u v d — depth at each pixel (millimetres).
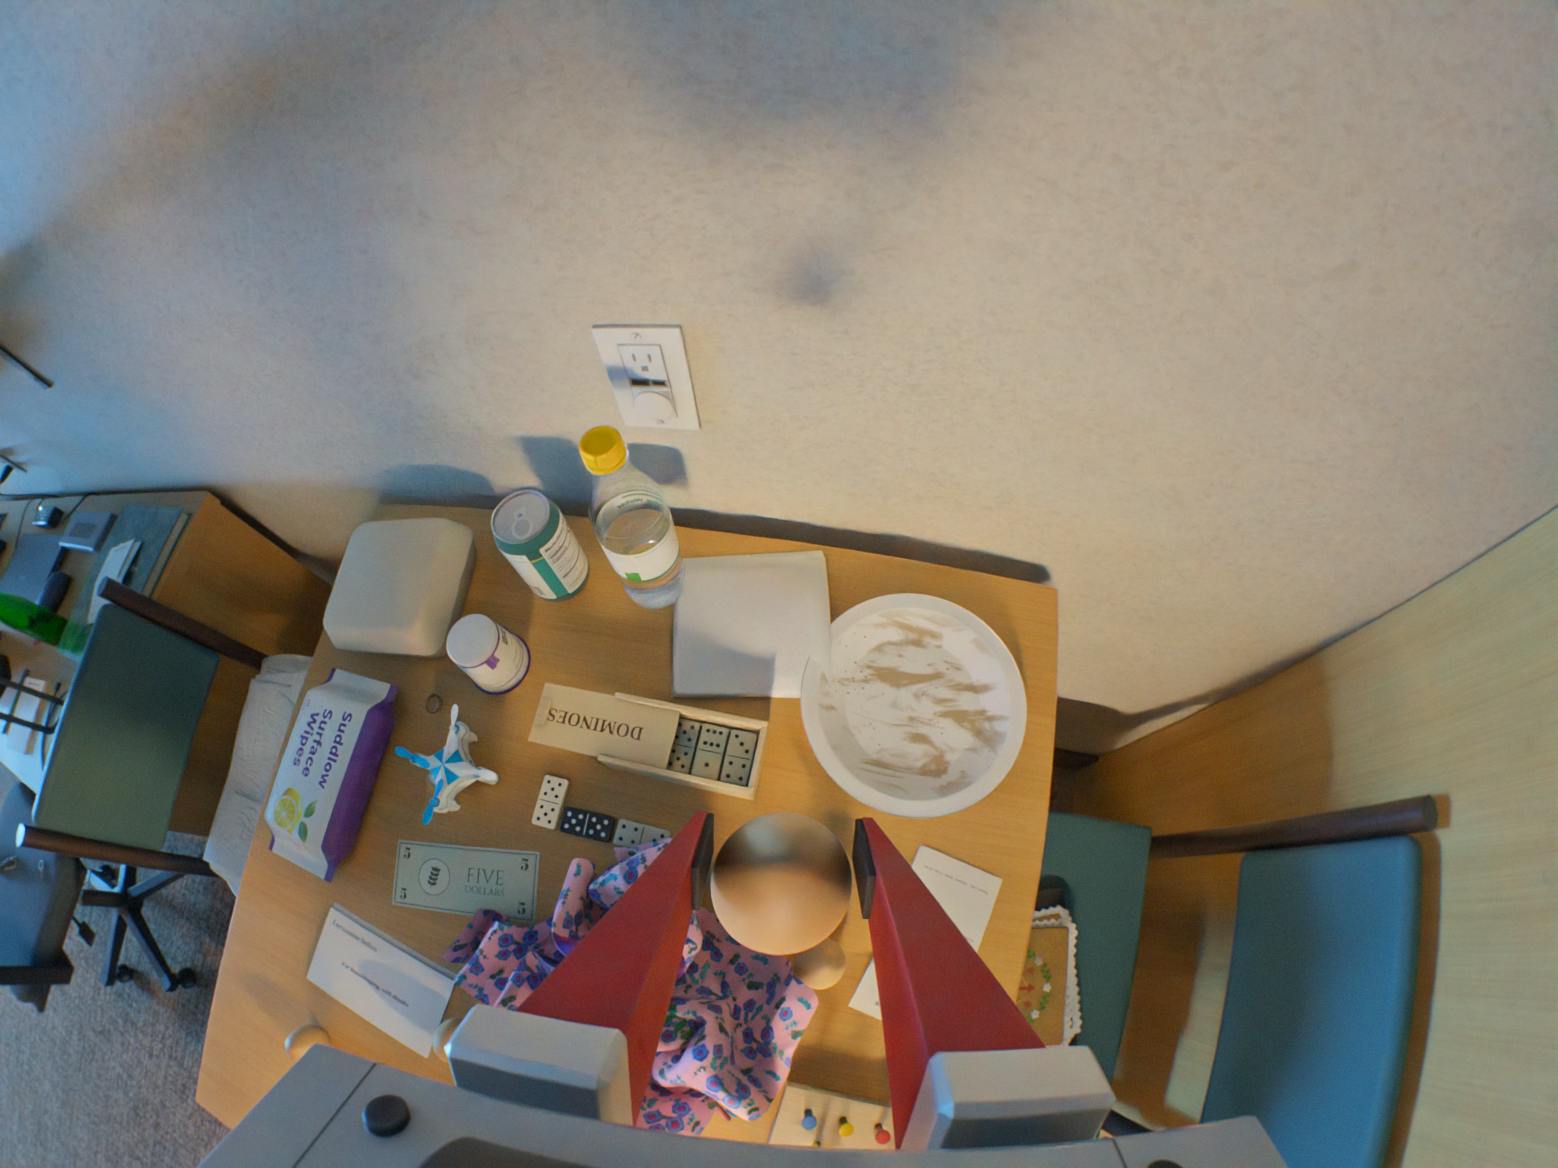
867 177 247
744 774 499
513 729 581
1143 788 807
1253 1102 329
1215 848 503
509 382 497
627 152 268
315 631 1143
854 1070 421
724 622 556
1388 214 115
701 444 522
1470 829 217
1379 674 347
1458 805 233
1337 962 297
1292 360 219
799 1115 405
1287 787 469
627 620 591
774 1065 400
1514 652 189
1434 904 238
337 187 311
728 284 347
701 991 453
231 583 921
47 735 768
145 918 1484
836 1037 433
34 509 1062
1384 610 341
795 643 526
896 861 135
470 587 646
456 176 299
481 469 653
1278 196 147
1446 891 228
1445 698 261
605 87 230
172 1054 1323
